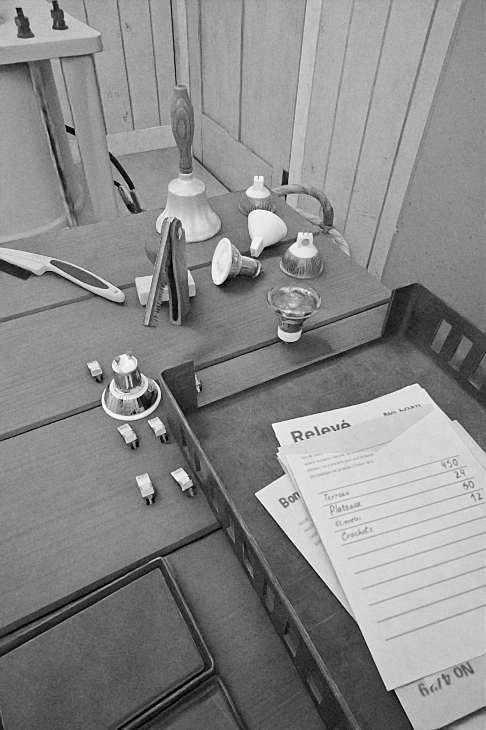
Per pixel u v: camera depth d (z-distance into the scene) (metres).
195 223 0.590
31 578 0.315
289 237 0.610
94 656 0.274
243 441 0.389
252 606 0.308
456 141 0.598
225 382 0.438
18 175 0.957
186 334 0.480
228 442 0.388
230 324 0.493
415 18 1.129
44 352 0.456
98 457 0.379
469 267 0.639
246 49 1.793
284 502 0.349
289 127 1.691
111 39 2.153
